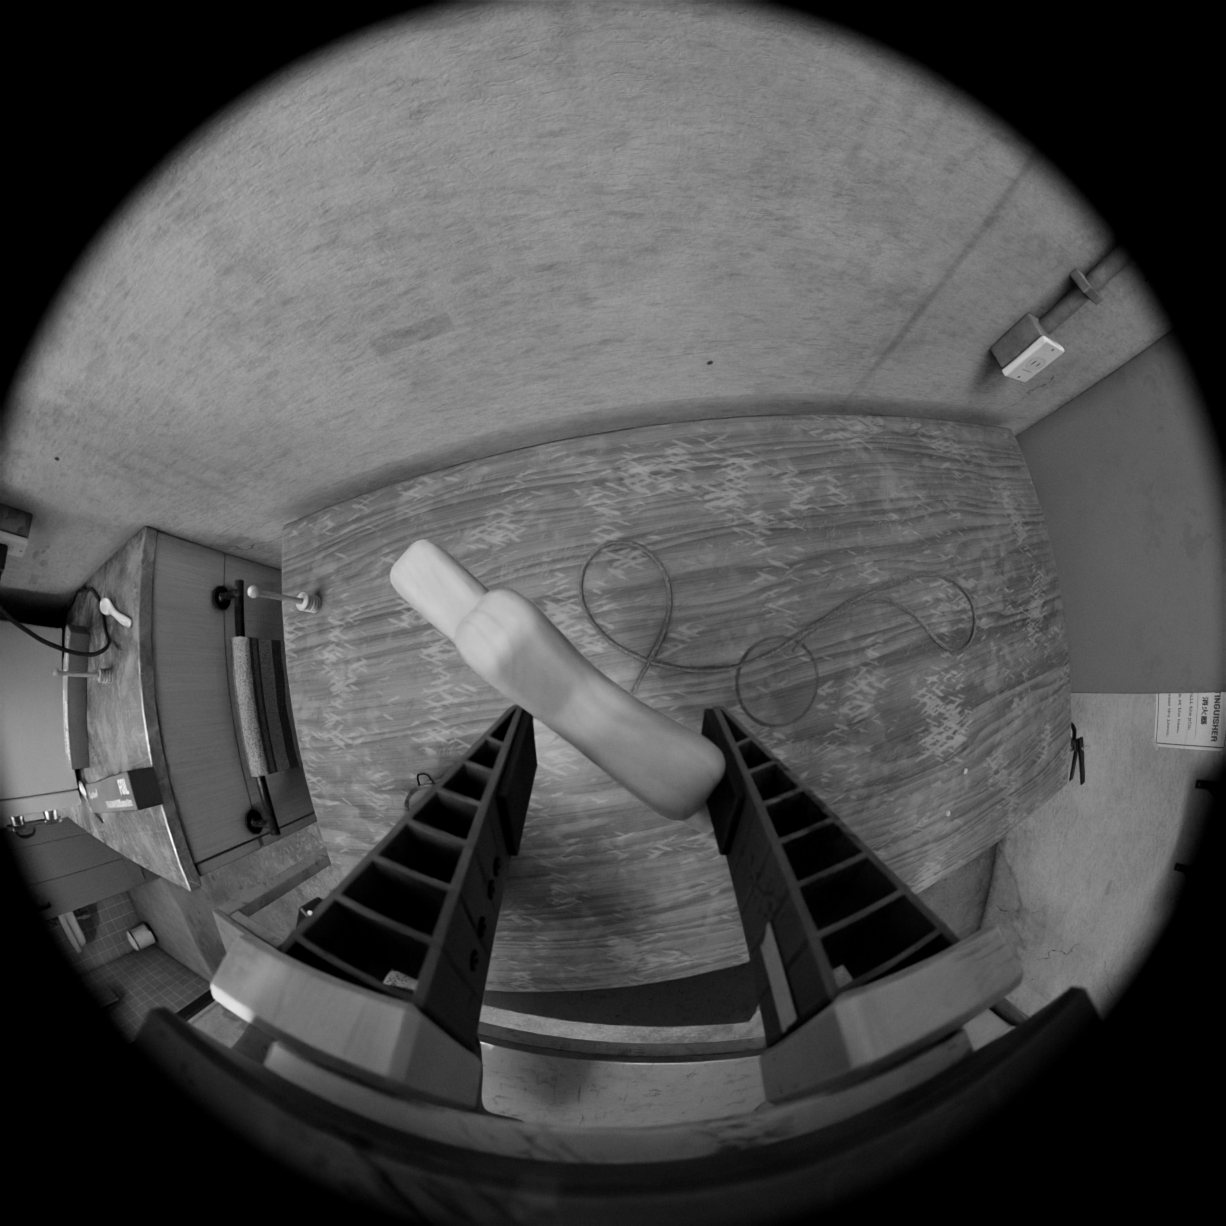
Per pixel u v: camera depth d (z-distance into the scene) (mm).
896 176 99
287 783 508
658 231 181
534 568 401
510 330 259
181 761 306
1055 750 354
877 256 180
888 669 381
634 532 402
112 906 779
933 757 368
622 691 95
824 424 409
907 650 382
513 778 77
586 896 367
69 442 101
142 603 278
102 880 538
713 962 353
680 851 370
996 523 392
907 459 403
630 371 339
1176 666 154
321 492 409
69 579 247
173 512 297
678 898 364
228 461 276
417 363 266
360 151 77
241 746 429
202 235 67
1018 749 360
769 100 71
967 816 356
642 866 369
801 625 388
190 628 368
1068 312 124
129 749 254
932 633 378
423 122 74
